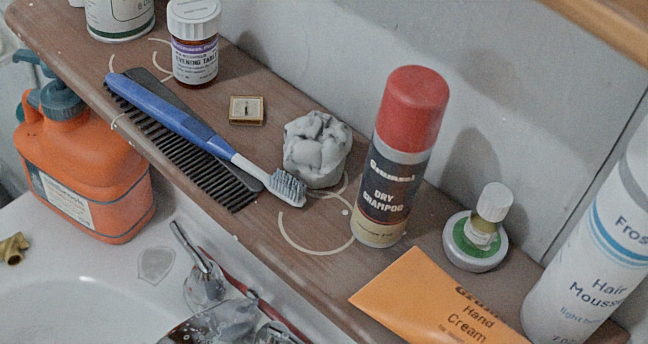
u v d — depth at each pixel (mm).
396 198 390
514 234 444
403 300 386
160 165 465
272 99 513
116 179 679
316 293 406
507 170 418
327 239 432
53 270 723
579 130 359
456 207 460
